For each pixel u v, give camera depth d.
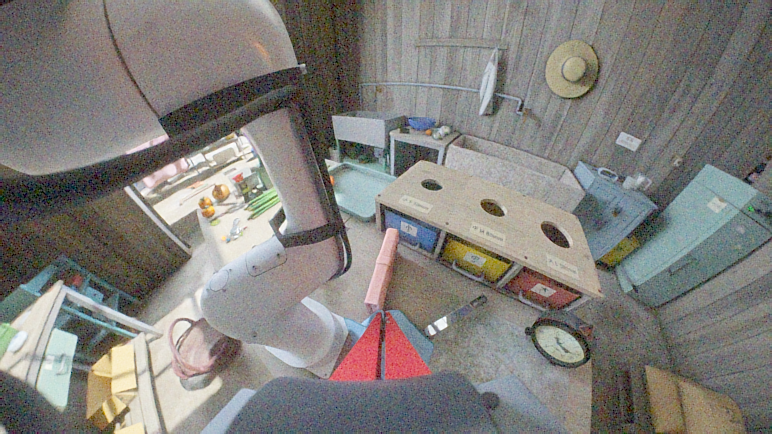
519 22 0.776
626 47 0.448
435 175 0.538
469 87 1.317
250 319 0.117
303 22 1.232
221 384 0.588
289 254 0.146
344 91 2.085
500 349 0.279
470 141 1.581
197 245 1.363
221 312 0.103
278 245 0.147
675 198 0.596
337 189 0.722
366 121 1.651
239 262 0.130
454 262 0.412
